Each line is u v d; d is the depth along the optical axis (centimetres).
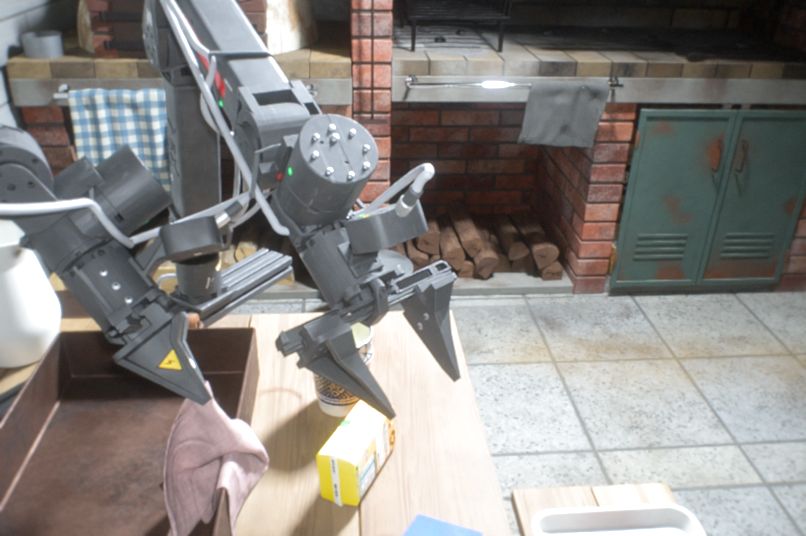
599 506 108.7
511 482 173.3
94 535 60.5
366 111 217.2
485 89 216.4
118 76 201.9
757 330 238.0
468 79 214.5
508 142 298.3
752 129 229.3
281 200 55.6
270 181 58.1
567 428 191.5
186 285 95.7
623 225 241.3
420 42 234.2
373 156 52.5
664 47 238.8
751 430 192.2
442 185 304.5
